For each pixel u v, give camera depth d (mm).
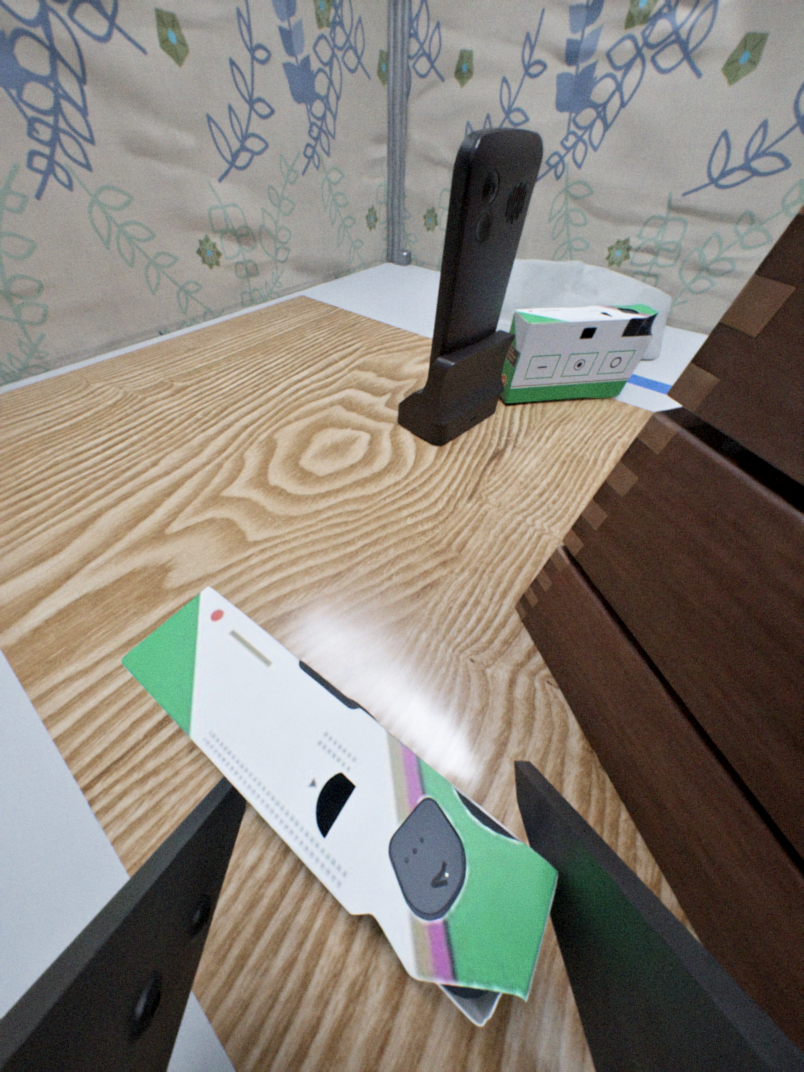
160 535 201
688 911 108
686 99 325
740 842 87
